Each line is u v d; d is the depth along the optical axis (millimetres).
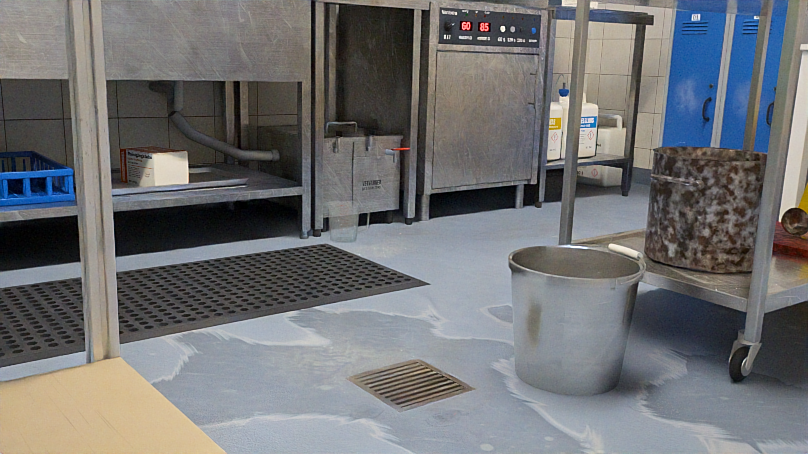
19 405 1001
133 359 1751
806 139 3250
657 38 4308
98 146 1094
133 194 2577
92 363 1137
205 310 2059
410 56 3076
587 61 4687
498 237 3040
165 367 1711
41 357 1741
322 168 2911
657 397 1635
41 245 2714
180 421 968
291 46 2713
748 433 1492
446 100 3191
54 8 2249
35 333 1865
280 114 3530
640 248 2069
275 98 3500
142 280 2308
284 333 1936
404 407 1548
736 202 1807
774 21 3340
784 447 1443
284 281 2352
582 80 1958
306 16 2744
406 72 3221
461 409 1549
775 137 1569
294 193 2847
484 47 3259
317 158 2889
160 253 2654
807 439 1478
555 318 1588
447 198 3843
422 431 1454
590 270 1803
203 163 3355
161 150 2731
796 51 1531
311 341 1888
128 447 903
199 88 3283
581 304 1565
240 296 2191
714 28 3556
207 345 1844
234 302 2142
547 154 3764
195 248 2734
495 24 3270
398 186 3201
